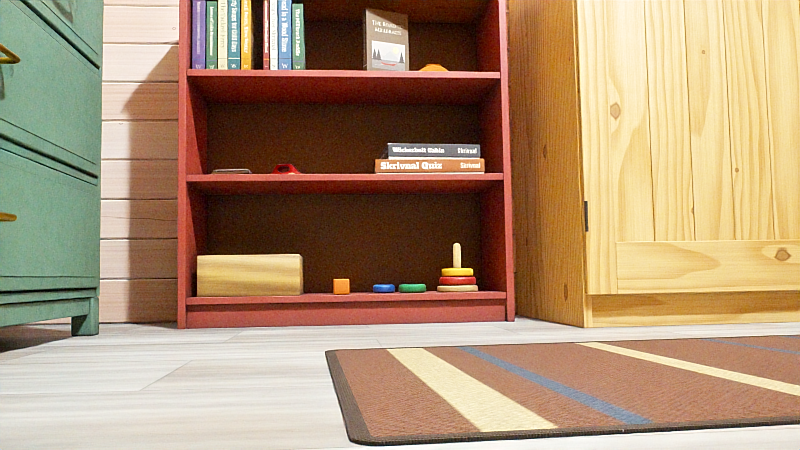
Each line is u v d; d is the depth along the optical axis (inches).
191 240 74.61
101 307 82.48
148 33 85.15
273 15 75.36
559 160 70.00
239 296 73.44
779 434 20.81
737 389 27.95
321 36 86.66
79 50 61.06
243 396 29.45
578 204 64.69
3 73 46.35
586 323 63.57
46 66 53.40
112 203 83.40
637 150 64.50
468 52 88.22
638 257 63.56
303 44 76.00
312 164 85.49
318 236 84.96
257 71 73.60
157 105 84.67
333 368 36.81
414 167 75.88
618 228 63.84
